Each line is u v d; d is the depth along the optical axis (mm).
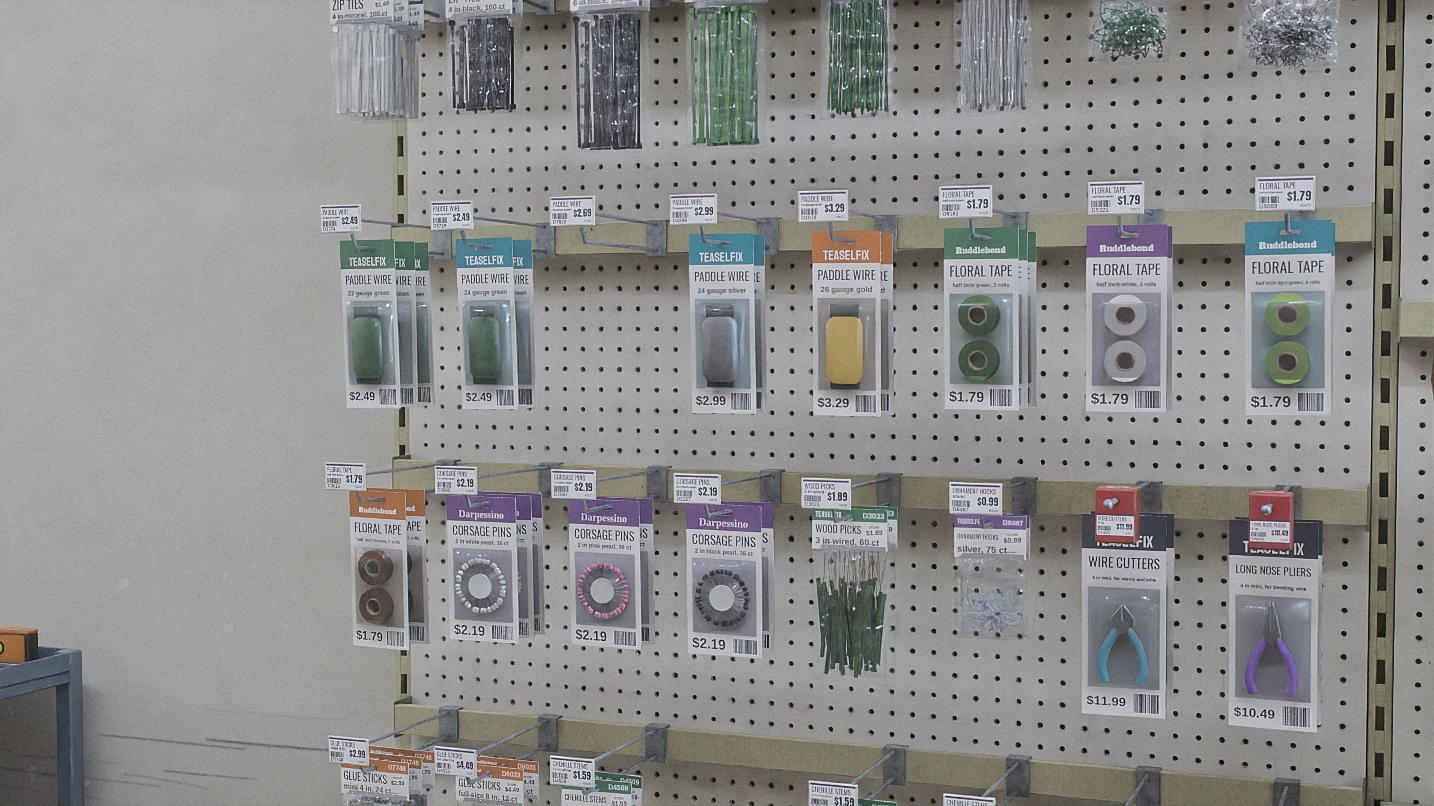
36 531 2739
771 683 2300
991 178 2121
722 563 2050
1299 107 1994
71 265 2696
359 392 2200
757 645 2041
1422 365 1958
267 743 2601
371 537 2205
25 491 2744
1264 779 2003
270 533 2585
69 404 2707
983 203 1844
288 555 2576
